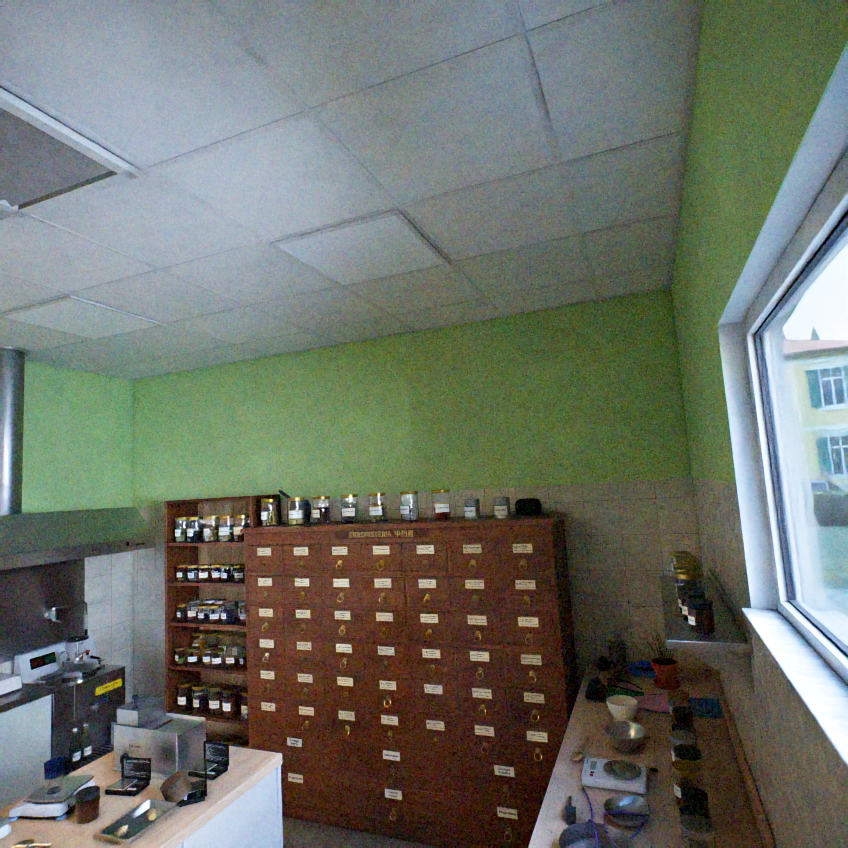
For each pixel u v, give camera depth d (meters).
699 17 1.300
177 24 1.238
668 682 2.748
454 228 2.307
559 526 3.153
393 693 3.165
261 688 3.499
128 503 4.621
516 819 2.856
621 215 2.279
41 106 1.463
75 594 4.125
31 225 2.078
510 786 2.882
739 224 1.128
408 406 3.780
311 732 3.342
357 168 1.831
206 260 2.474
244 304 3.064
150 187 1.874
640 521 3.174
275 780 2.271
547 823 1.734
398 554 3.222
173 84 1.416
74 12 1.193
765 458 1.459
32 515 3.443
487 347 3.602
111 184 1.790
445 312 3.426
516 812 2.858
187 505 4.283
